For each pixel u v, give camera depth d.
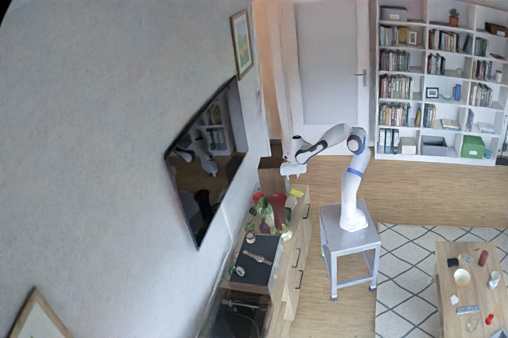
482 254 2.116
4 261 0.504
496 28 2.852
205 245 1.876
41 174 0.674
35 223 0.649
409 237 3.067
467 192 3.501
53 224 0.731
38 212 0.663
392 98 3.652
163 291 1.404
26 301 0.568
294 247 2.307
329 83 3.716
